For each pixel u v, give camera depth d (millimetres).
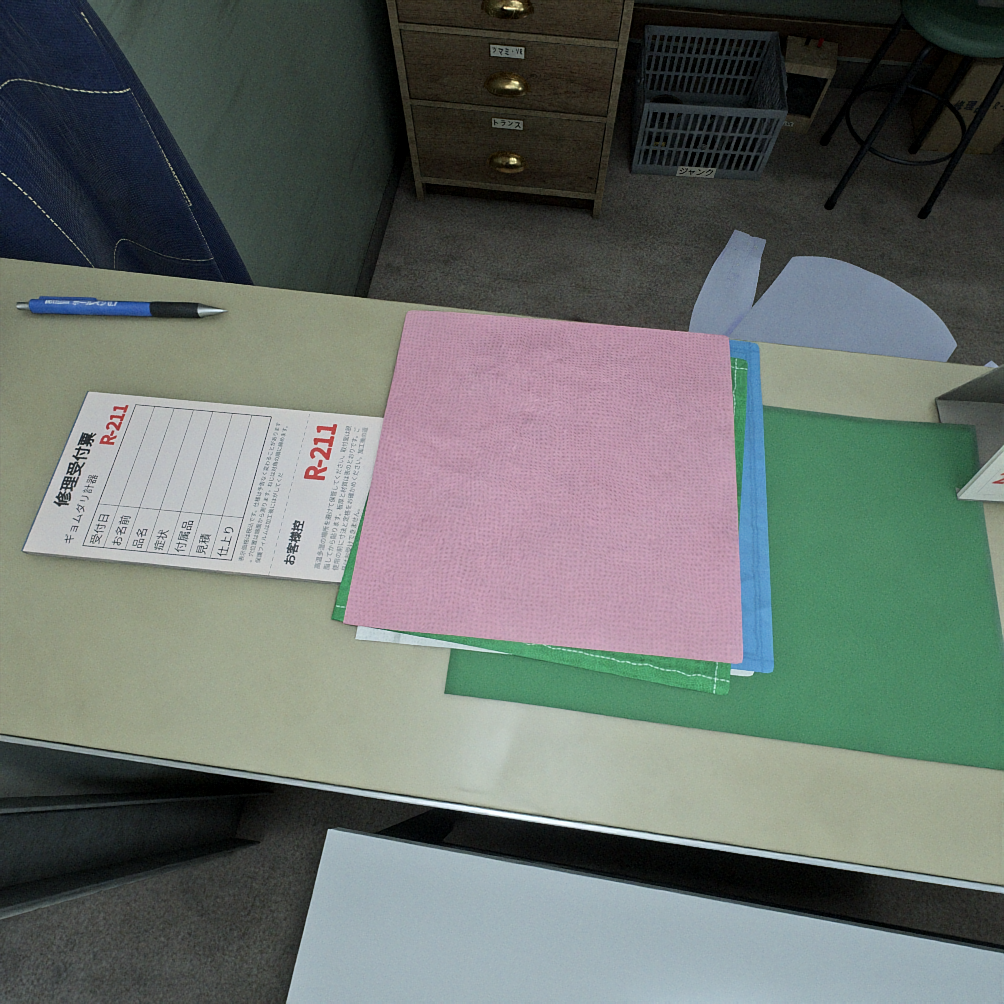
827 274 1618
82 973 1057
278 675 344
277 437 393
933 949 446
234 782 1112
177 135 785
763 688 339
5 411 407
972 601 357
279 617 356
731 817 317
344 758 328
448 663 346
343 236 1388
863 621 353
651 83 1900
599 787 323
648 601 353
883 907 1093
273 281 1088
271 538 367
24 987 1050
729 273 1616
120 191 584
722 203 1716
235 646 350
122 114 512
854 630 351
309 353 424
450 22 1298
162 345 426
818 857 311
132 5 683
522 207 1710
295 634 352
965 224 1687
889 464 390
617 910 455
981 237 1670
